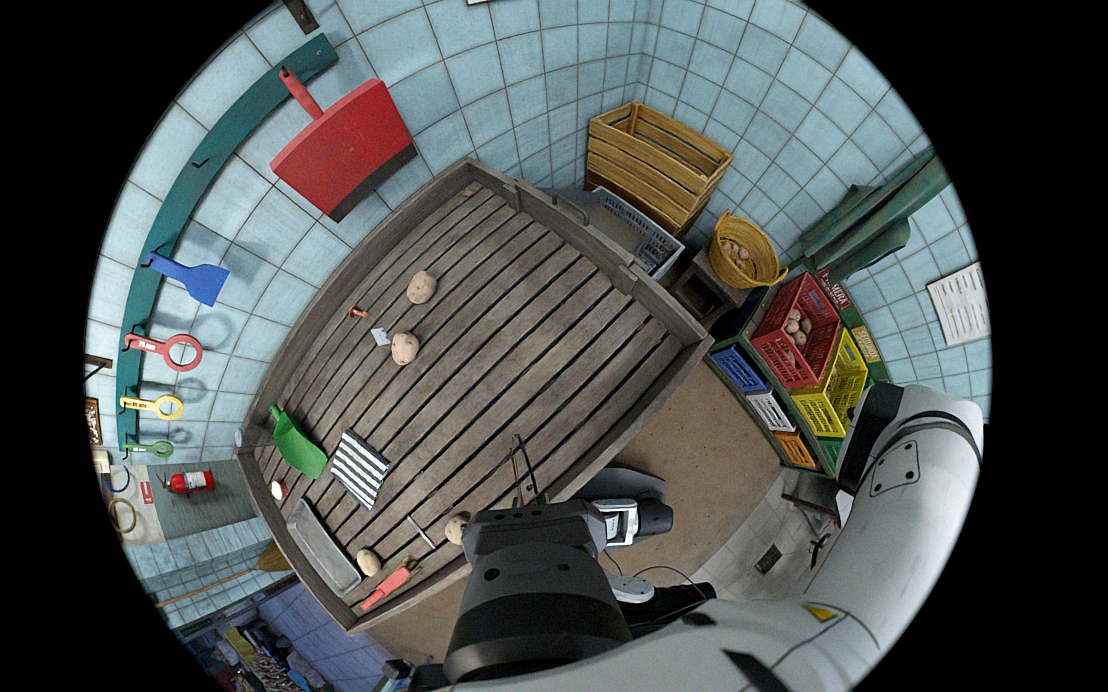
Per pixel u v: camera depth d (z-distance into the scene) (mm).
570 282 564
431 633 1146
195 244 169
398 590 482
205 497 738
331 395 579
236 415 477
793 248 697
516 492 507
